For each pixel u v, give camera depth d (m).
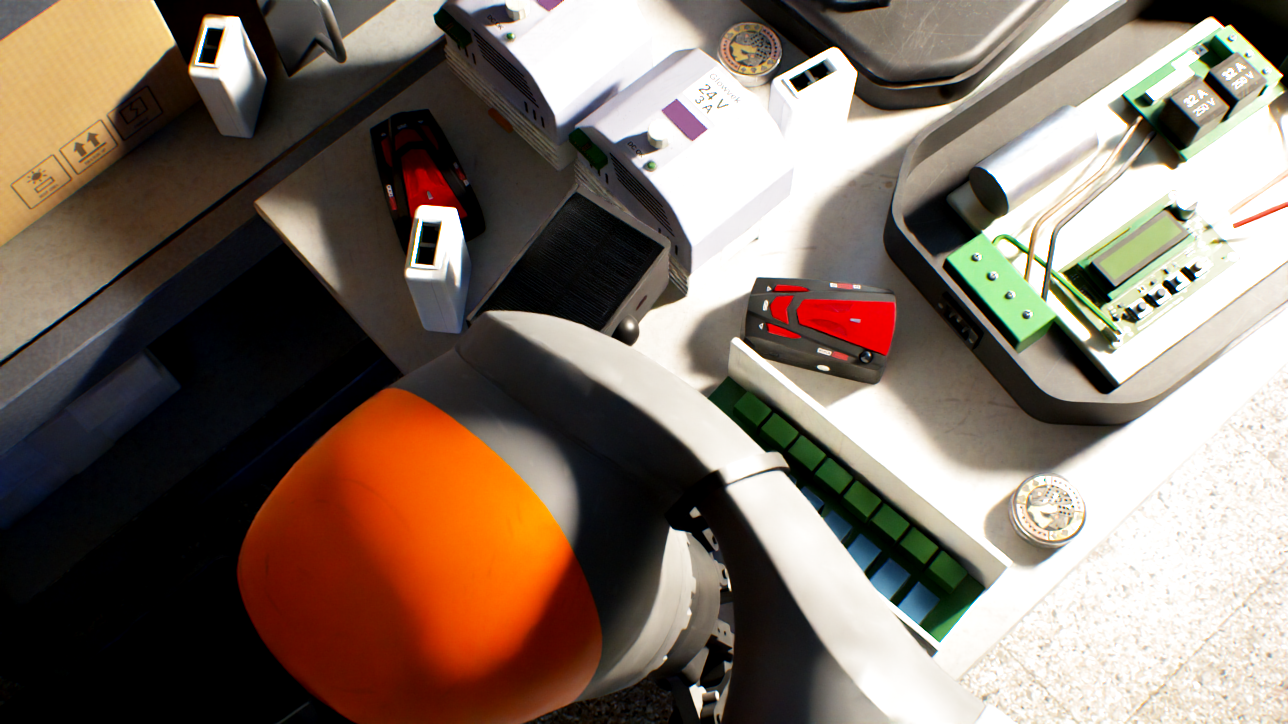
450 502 0.493
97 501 1.476
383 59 1.223
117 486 1.482
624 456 0.516
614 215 0.956
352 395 1.543
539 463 0.506
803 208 1.101
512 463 0.503
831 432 0.978
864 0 1.112
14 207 1.142
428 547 0.486
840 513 1.002
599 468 0.514
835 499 1.005
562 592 0.503
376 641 0.480
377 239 1.097
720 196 1.002
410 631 0.480
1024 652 1.700
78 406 1.389
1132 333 1.040
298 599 0.489
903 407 1.044
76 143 1.141
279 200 1.110
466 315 1.074
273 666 1.687
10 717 1.371
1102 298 1.050
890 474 0.957
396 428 0.514
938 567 0.971
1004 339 1.009
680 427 0.512
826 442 0.999
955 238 1.084
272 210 1.107
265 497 1.779
